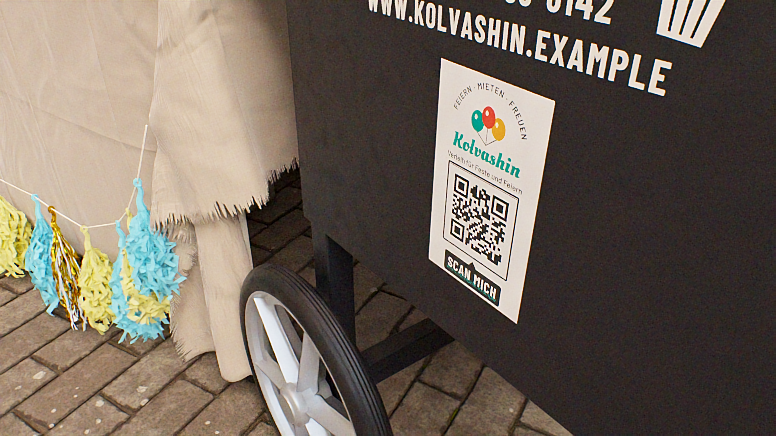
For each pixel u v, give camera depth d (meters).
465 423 0.976
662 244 0.310
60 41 0.873
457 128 0.412
